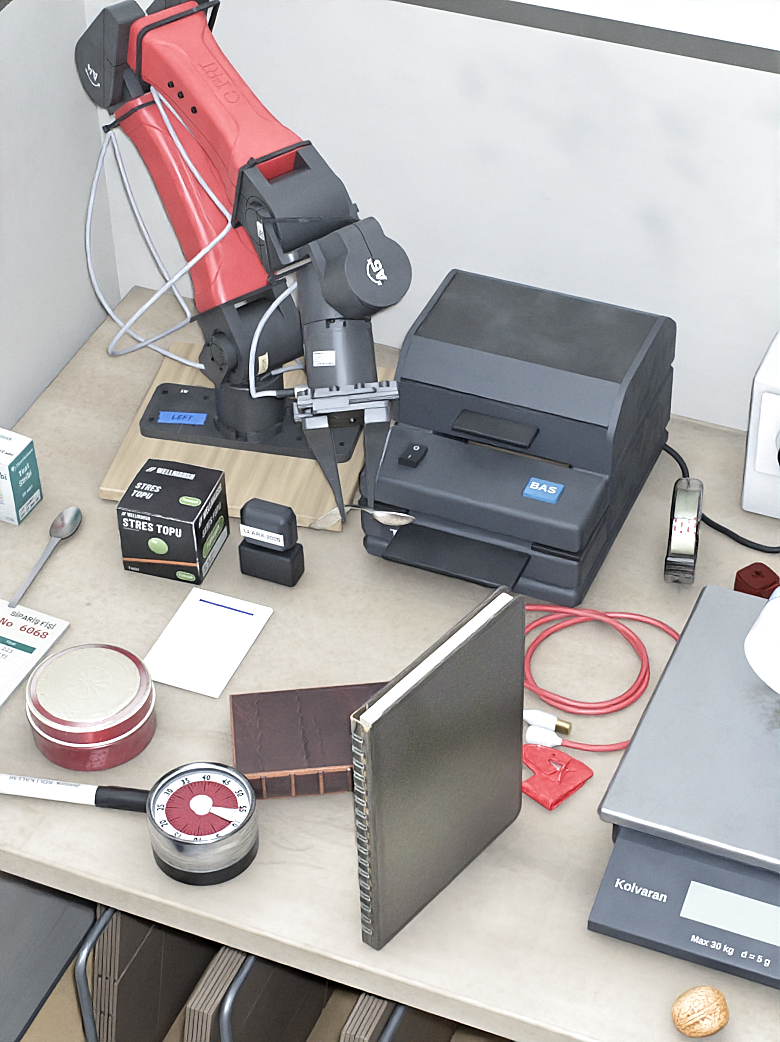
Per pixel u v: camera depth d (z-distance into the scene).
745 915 1.698
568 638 1.968
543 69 2.016
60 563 2.052
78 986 2.061
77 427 2.193
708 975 1.703
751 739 1.792
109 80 2.007
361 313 1.853
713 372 2.149
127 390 2.233
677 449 2.149
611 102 2.009
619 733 1.885
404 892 1.716
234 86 1.932
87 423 2.197
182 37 1.951
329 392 1.857
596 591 2.010
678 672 1.848
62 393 2.232
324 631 1.981
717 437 2.161
